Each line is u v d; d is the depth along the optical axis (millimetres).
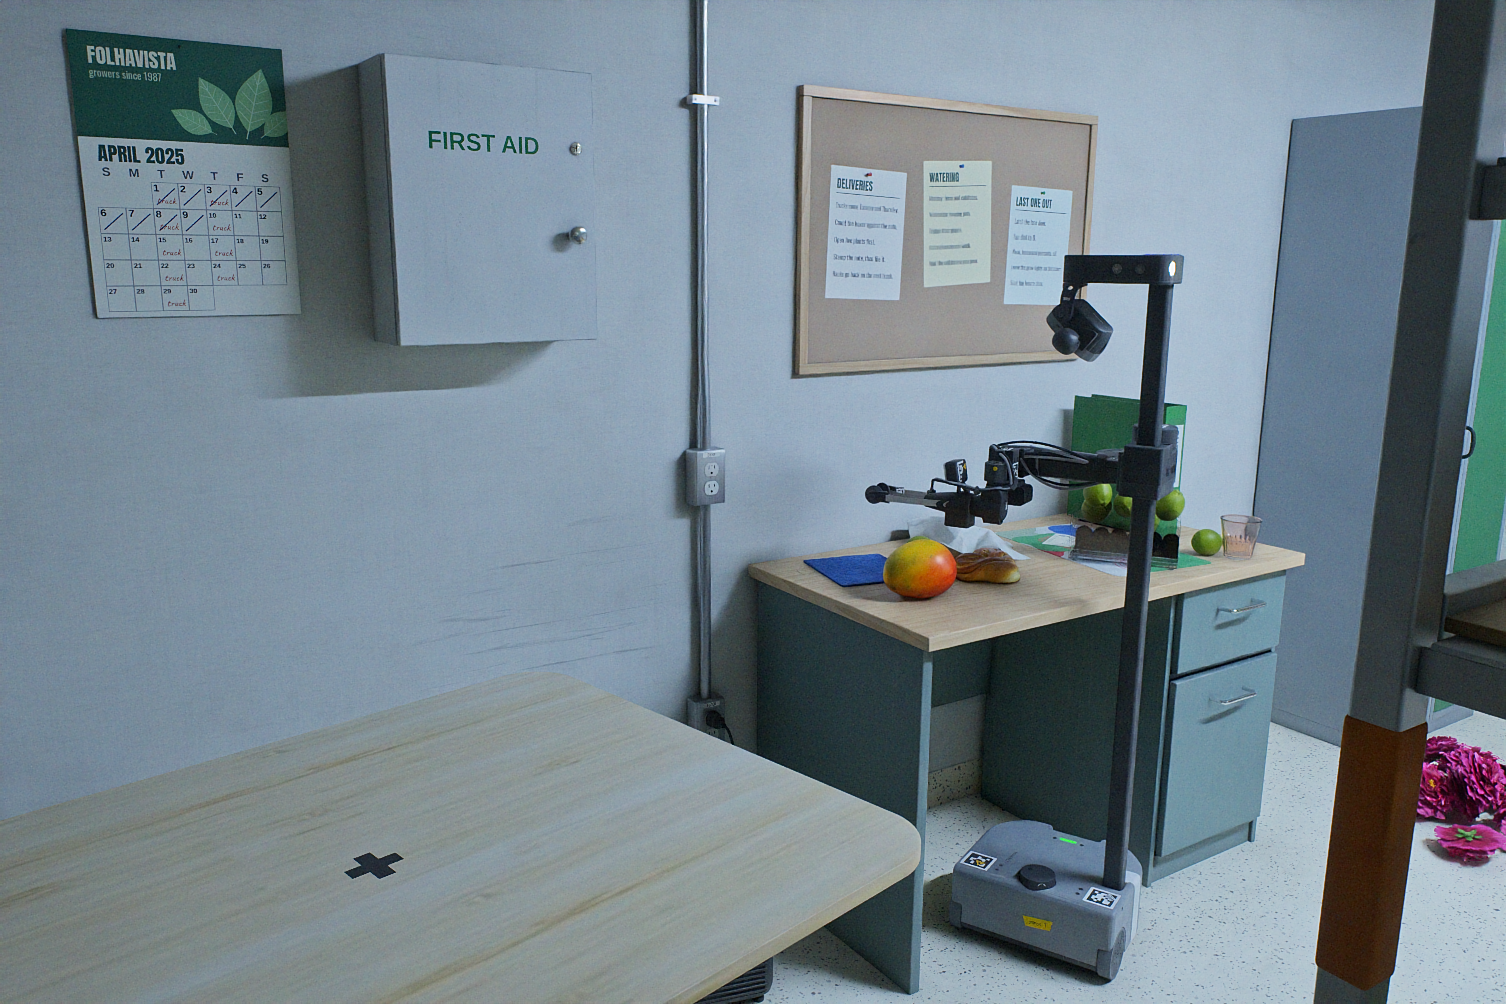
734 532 2524
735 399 2464
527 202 1983
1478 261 586
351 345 2010
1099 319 2104
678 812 1382
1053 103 2813
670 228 2307
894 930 2266
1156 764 2580
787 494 2584
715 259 2376
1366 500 3266
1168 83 3023
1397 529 618
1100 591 2357
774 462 2549
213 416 1910
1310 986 2287
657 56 2226
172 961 1084
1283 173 3357
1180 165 3106
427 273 1911
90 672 1878
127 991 1039
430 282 1917
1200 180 3161
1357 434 3267
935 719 2972
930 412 2774
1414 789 648
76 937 1121
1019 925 2357
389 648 2145
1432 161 583
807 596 2365
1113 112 2931
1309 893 2624
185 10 1785
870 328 2613
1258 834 2892
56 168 1731
